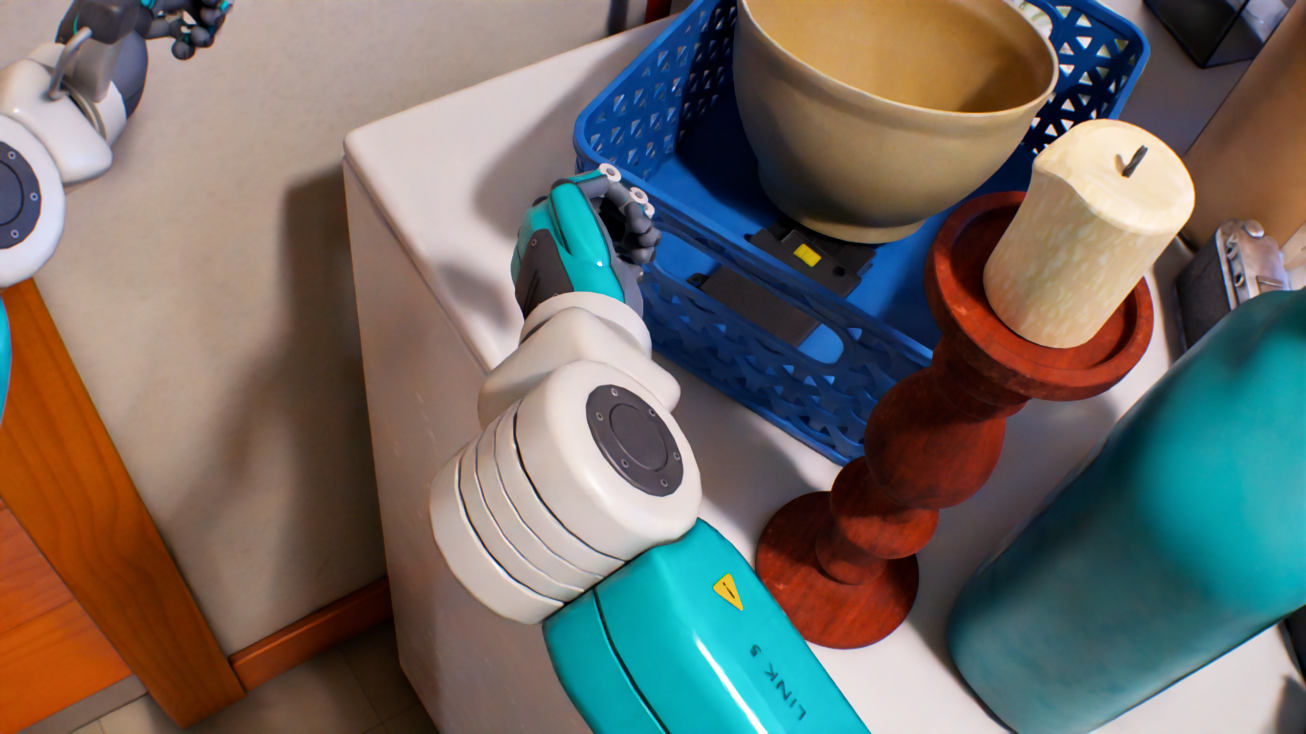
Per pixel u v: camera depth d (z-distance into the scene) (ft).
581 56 2.269
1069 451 1.955
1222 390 1.226
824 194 1.872
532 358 1.180
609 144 1.822
